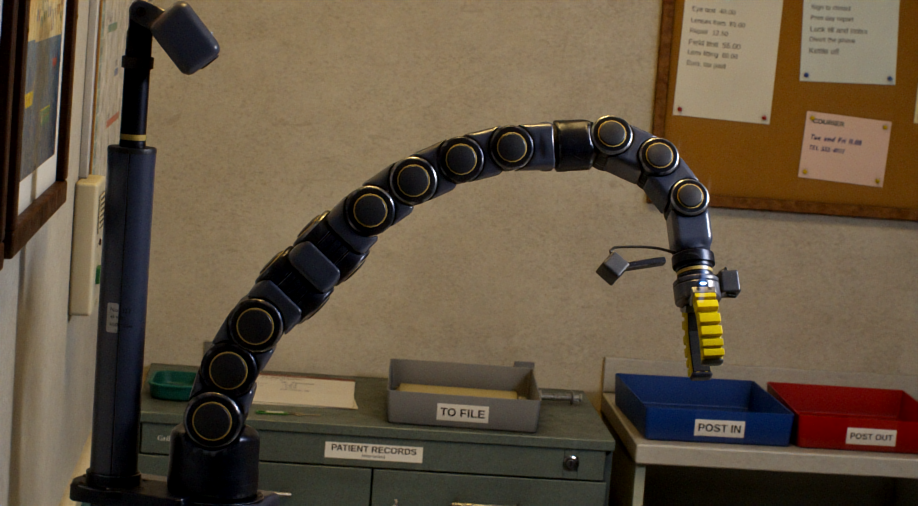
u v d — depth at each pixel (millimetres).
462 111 4717
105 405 2618
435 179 2619
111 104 3720
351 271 2613
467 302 4762
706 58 4718
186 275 4722
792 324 4808
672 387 4671
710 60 4719
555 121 2656
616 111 4735
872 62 4739
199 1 4660
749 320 4801
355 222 2608
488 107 4719
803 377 4806
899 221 4796
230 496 2621
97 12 3250
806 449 4342
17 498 2737
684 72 4718
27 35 2348
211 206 4709
